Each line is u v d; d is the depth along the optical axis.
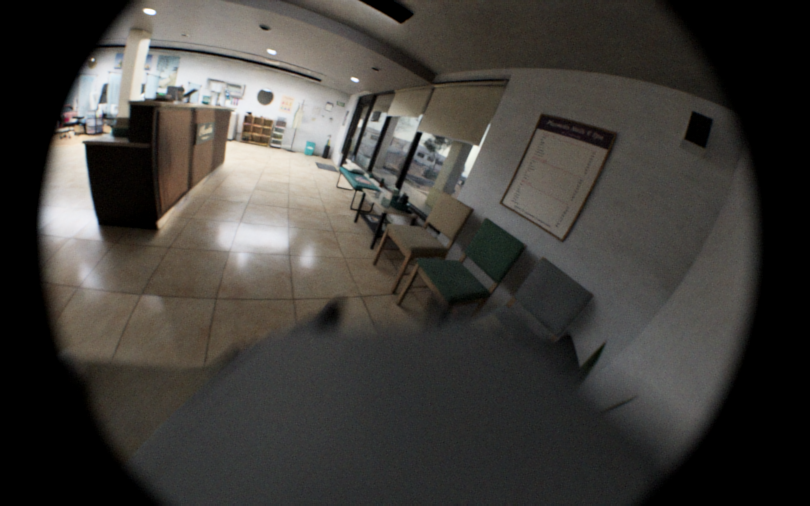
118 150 0.656
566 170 1.169
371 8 1.222
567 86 1.082
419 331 0.066
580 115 1.042
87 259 0.514
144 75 2.293
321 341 0.057
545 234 1.309
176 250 1.089
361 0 1.067
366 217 2.675
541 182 1.334
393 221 3.024
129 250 0.813
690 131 0.415
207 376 0.132
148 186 0.930
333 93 5.661
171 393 0.098
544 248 1.309
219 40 1.845
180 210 1.453
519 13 0.772
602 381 0.713
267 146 5.354
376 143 3.959
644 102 0.651
